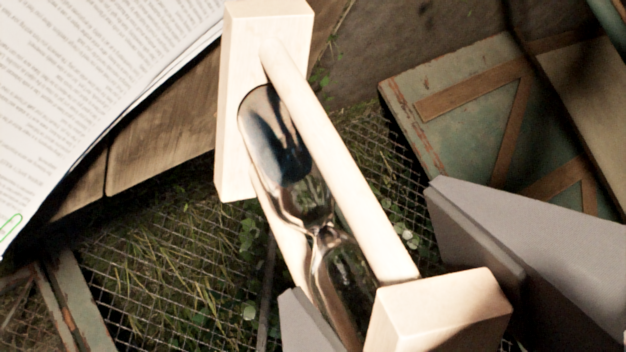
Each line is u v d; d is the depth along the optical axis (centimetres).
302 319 13.2
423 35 289.9
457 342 12.6
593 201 332.4
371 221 14.5
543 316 12.7
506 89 331.6
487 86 325.2
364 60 277.8
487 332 12.8
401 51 292.2
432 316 12.2
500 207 13.2
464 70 325.1
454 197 13.8
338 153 15.8
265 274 283.1
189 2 35.2
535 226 12.5
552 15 366.0
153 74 38.5
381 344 12.5
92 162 46.7
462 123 317.1
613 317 10.7
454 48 327.0
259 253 293.2
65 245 235.7
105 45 33.3
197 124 52.4
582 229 12.1
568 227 12.2
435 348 12.4
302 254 19.2
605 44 435.8
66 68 32.5
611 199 339.8
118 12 31.8
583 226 12.1
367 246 14.4
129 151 49.0
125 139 47.0
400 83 310.3
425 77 316.0
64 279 232.3
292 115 17.2
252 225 292.3
